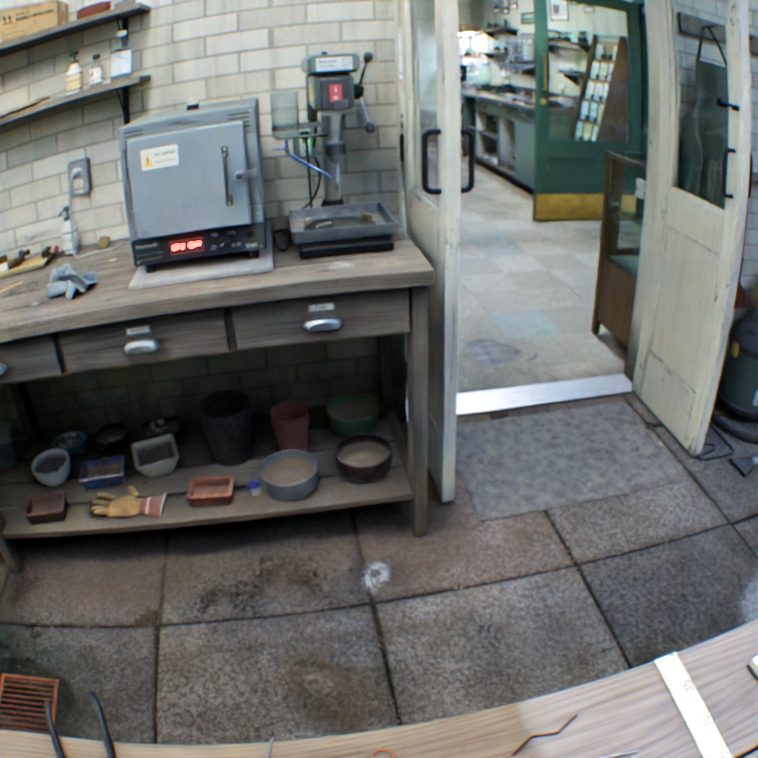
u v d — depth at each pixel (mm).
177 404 2267
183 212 1384
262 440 2104
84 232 1882
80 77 1525
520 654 1525
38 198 1773
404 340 2315
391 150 1961
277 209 1989
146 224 1378
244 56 1709
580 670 1460
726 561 1733
